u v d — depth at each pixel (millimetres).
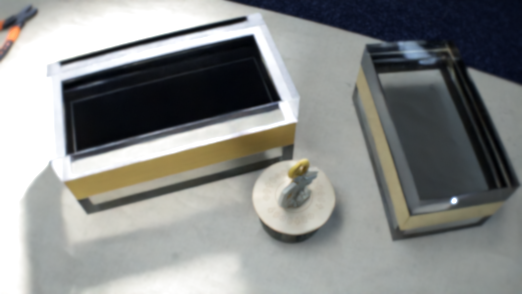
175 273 478
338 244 498
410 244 497
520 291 462
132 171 466
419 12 1940
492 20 1934
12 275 471
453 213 449
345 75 630
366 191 533
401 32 1864
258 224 510
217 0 716
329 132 578
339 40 668
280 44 661
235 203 524
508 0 2026
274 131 485
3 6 729
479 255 488
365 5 1955
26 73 637
